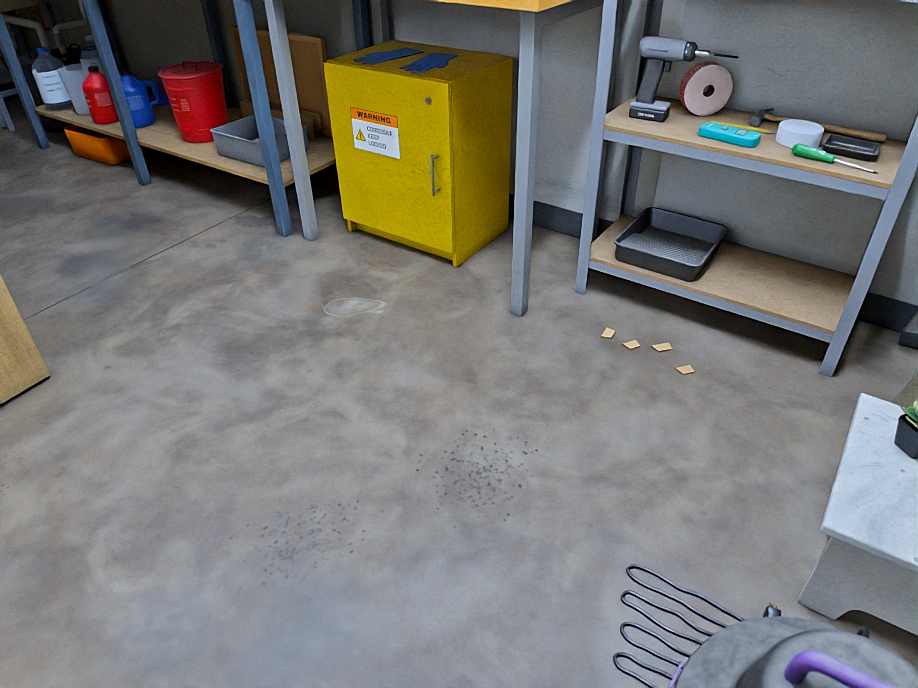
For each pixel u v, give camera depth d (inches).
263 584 50.27
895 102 63.95
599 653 45.47
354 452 61.39
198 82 100.68
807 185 72.93
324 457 60.93
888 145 64.08
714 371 69.96
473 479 58.53
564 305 80.55
